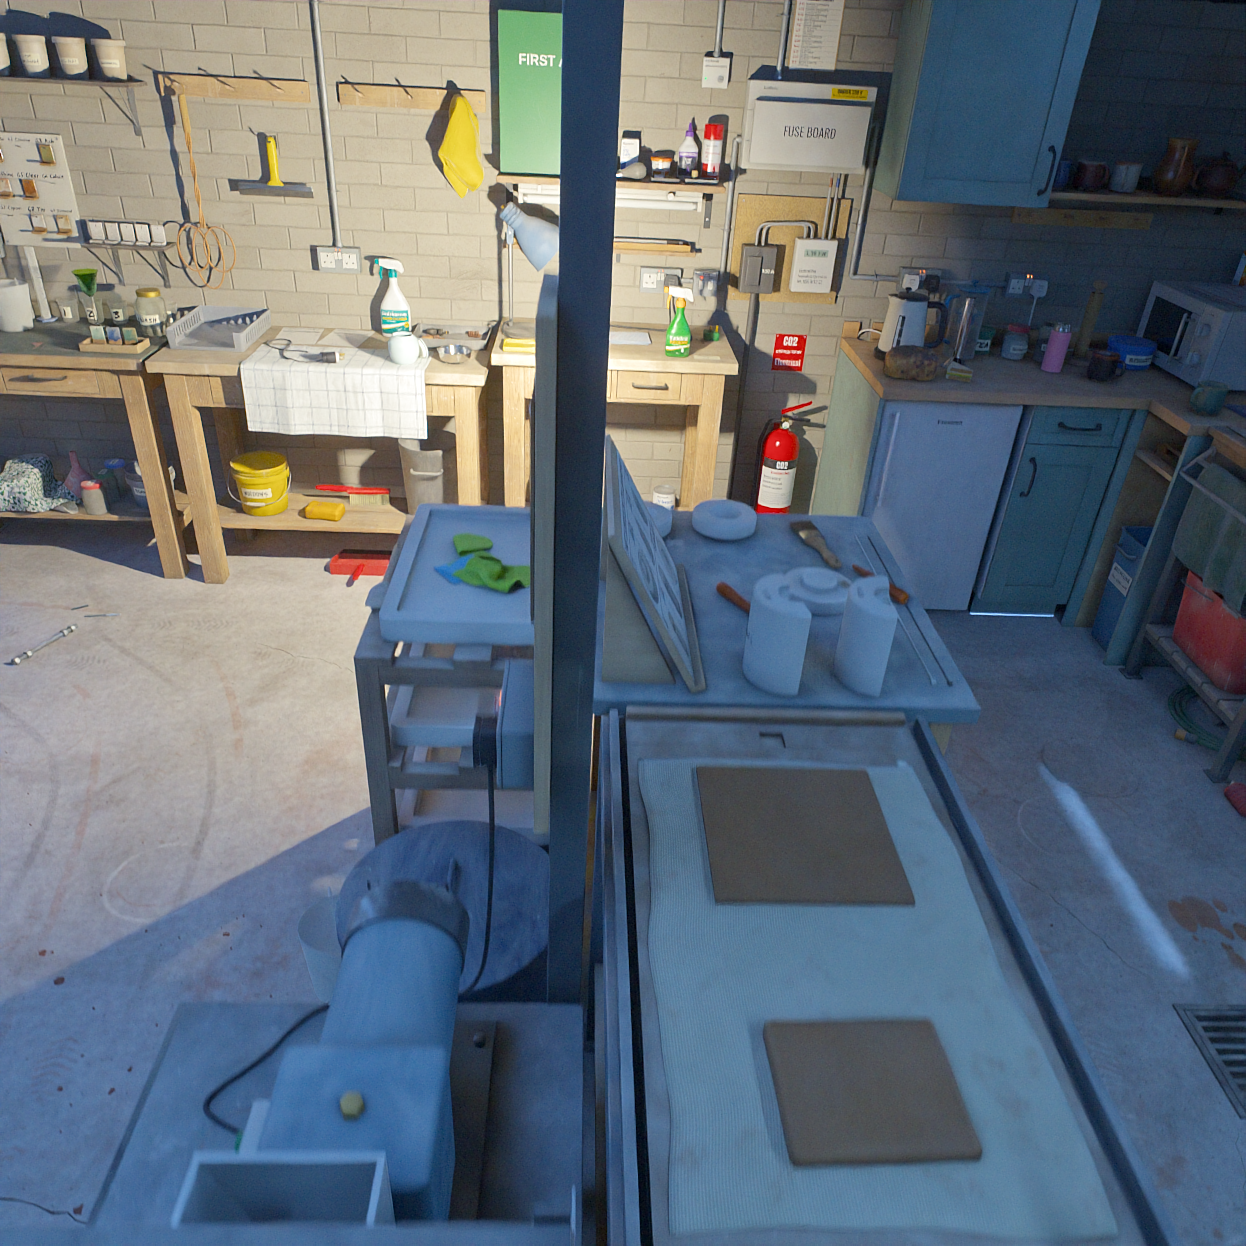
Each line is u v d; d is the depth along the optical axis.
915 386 3.131
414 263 3.449
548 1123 1.244
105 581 3.565
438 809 2.136
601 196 0.847
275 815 2.567
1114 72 3.192
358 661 1.786
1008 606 3.672
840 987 1.160
